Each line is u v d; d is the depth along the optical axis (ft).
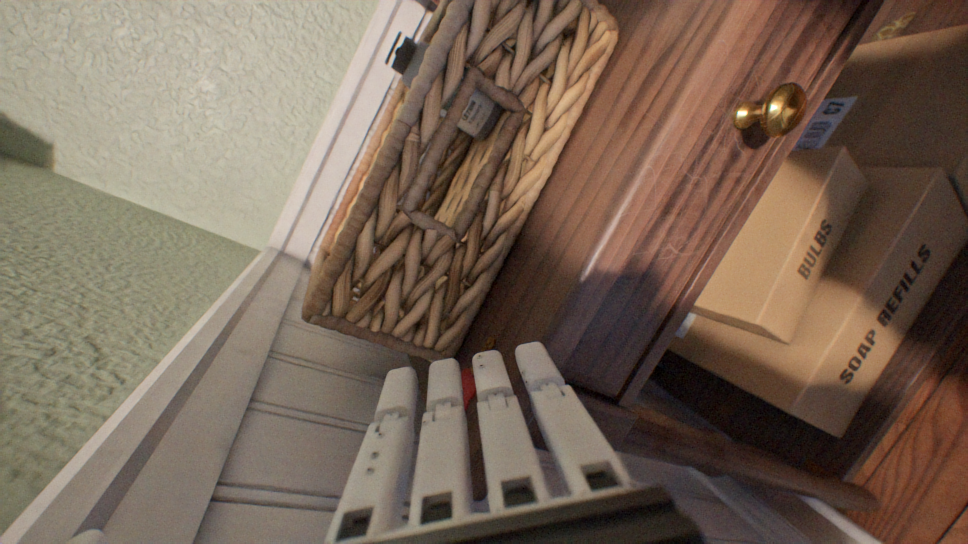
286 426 0.724
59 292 0.757
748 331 1.506
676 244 0.743
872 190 1.372
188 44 1.310
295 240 1.593
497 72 0.688
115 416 0.524
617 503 0.198
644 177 0.557
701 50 0.550
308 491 0.614
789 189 1.358
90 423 0.540
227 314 0.894
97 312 0.758
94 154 1.312
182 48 1.307
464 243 0.762
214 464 0.545
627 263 0.713
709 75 0.539
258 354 0.844
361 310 0.701
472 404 0.686
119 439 0.486
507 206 0.782
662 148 0.552
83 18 1.202
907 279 1.366
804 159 1.356
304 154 1.538
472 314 0.796
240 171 1.478
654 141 0.558
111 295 0.829
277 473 0.617
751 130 0.719
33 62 1.194
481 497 0.644
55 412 0.530
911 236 1.295
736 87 0.674
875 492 1.799
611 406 0.819
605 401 0.817
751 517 1.463
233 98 1.400
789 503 1.769
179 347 0.715
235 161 1.463
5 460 0.448
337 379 0.965
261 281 1.193
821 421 1.427
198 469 0.521
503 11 0.672
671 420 1.034
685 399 2.136
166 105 1.339
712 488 1.601
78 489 0.412
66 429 0.516
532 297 0.662
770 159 0.773
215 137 1.417
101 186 1.345
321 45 1.444
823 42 0.714
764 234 1.369
